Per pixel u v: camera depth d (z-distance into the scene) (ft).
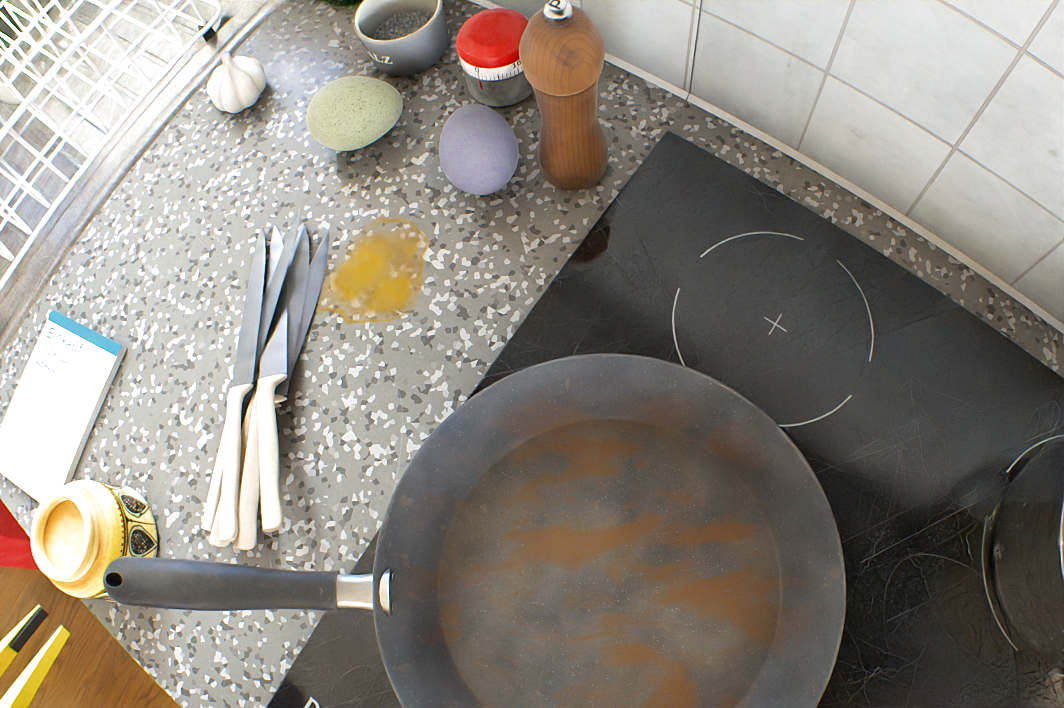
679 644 1.387
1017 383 1.549
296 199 1.667
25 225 1.586
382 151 1.701
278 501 1.360
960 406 1.533
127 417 1.520
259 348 1.507
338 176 1.683
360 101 1.542
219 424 1.519
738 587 1.416
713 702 1.358
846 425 1.518
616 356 1.376
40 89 1.329
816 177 1.694
